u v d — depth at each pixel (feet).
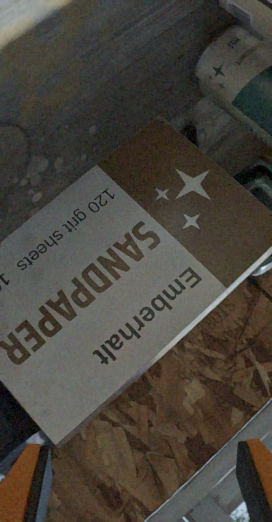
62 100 1.262
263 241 1.458
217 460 2.033
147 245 1.469
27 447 0.423
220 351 2.225
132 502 2.032
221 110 1.892
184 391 2.175
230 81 1.490
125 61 1.322
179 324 1.390
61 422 1.315
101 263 1.457
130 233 1.484
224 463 2.027
